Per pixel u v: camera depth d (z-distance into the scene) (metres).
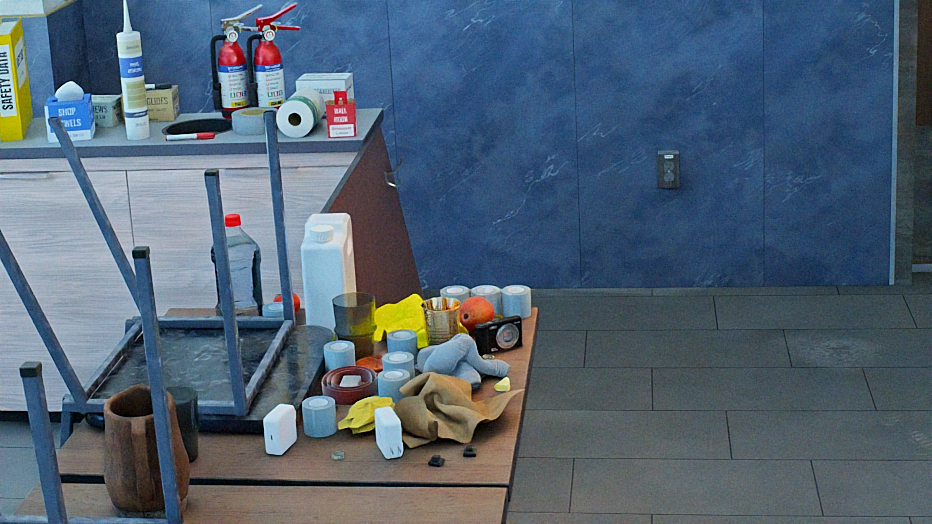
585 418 4.403
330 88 4.380
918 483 3.869
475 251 5.450
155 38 5.480
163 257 4.373
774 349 4.763
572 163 5.304
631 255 5.345
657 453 4.157
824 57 5.050
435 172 5.406
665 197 5.271
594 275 5.389
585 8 5.163
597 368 4.735
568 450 4.218
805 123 5.116
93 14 5.502
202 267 4.357
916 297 5.074
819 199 5.170
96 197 3.060
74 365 4.514
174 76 5.502
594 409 4.456
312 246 3.029
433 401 2.643
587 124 5.260
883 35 4.996
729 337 4.883
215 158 4.268
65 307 4.472
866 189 5.131
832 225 5.184
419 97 5.349
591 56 5.199
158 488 2.356
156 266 4.384
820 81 5.072
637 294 5.310
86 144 4.329
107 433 2.376
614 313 5.159
